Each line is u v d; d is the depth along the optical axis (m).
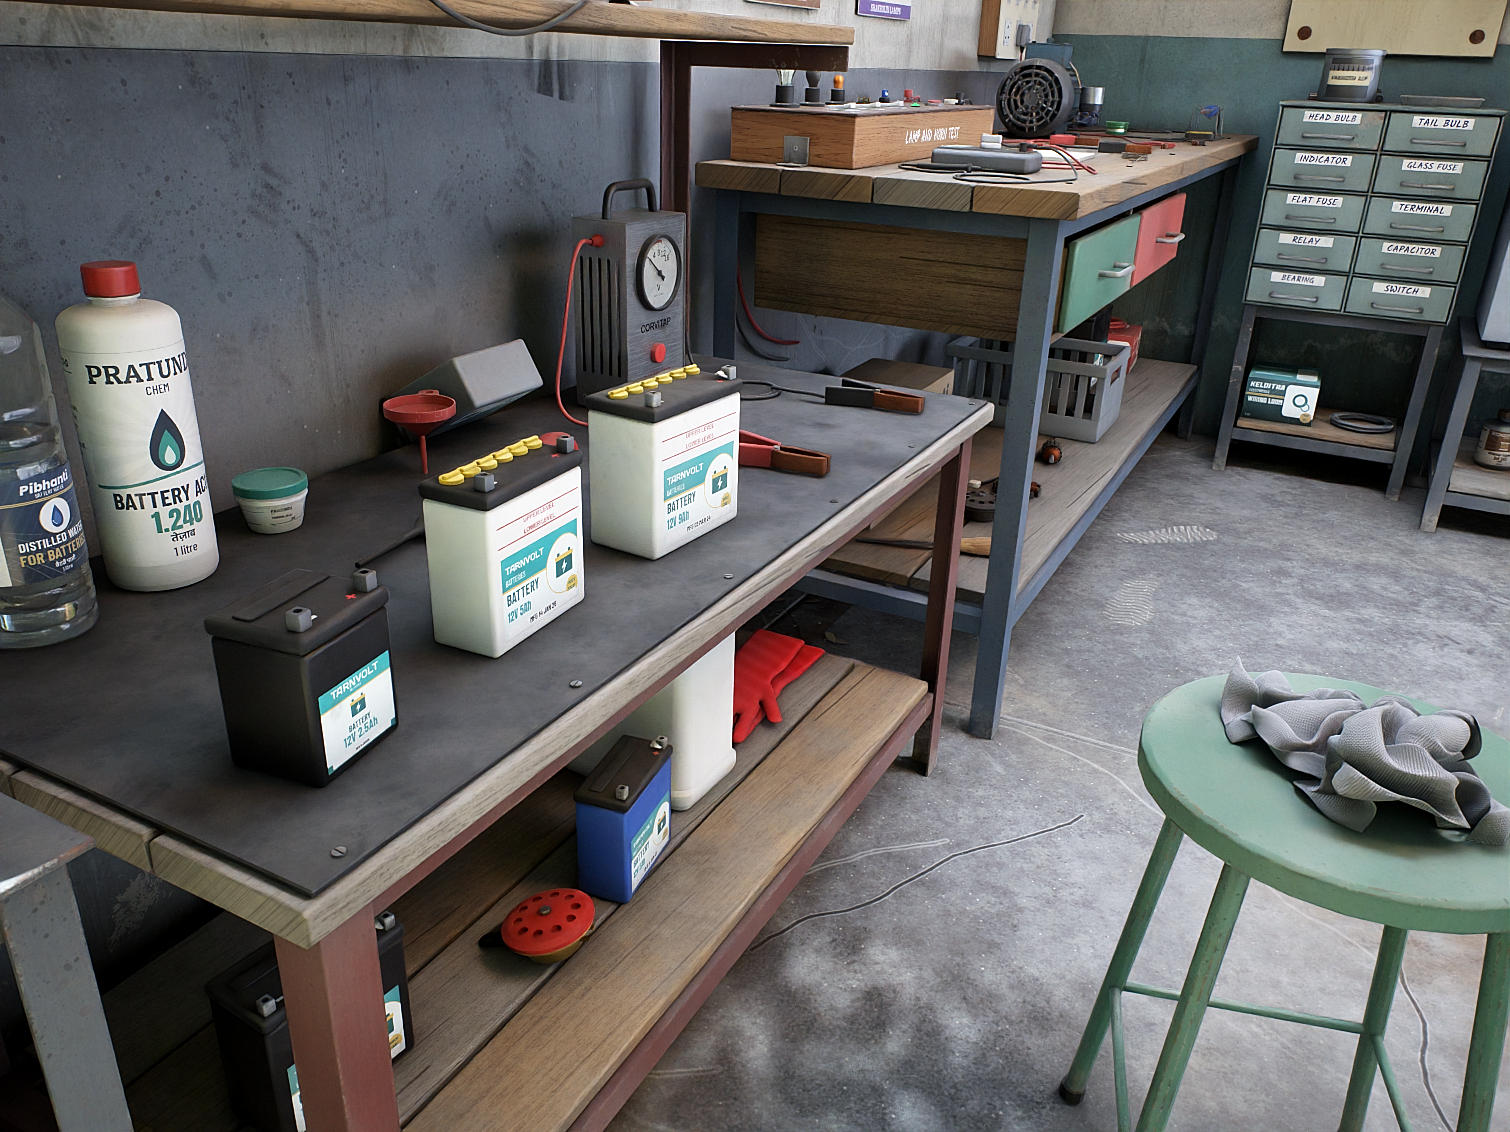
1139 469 3.068
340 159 1.157
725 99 1.774
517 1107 0.958
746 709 1.517
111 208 0.961
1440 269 2.687
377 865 0.629
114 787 0.673
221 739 0.723
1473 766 0.853
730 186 1.665
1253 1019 1.291
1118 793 1.687
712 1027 1.254
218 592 0.915
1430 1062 1.243
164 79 0.978
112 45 0.933
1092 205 1.523
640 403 0.961
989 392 2.820
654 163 1.643
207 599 0.903
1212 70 3.057
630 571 0.979
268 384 1.139
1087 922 1.429
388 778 0.691
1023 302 1.554
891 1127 1.144
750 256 1.951
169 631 0.853
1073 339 2.681
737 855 1.270
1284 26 2.950
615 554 1.012
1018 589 1.807
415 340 1.303
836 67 1.450
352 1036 0.668
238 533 1.026
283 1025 0.874
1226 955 1.383
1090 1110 1.171
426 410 1.190
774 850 1.280
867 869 1.508
